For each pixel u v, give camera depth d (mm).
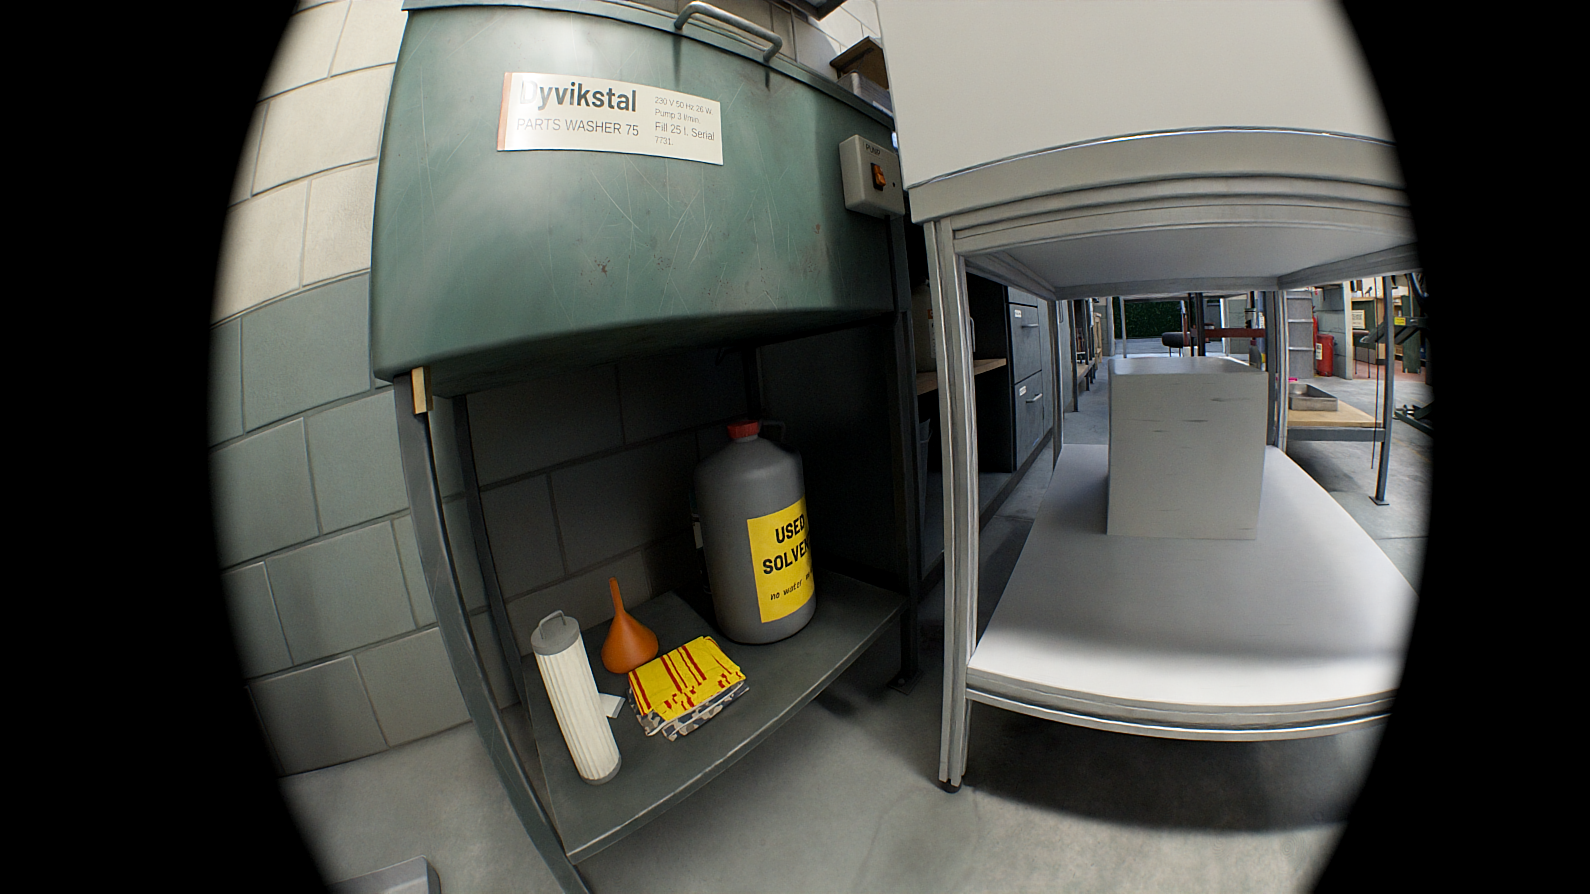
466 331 237
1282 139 142
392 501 515
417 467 215
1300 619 233
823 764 623
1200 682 282
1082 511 798
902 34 393
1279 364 676
